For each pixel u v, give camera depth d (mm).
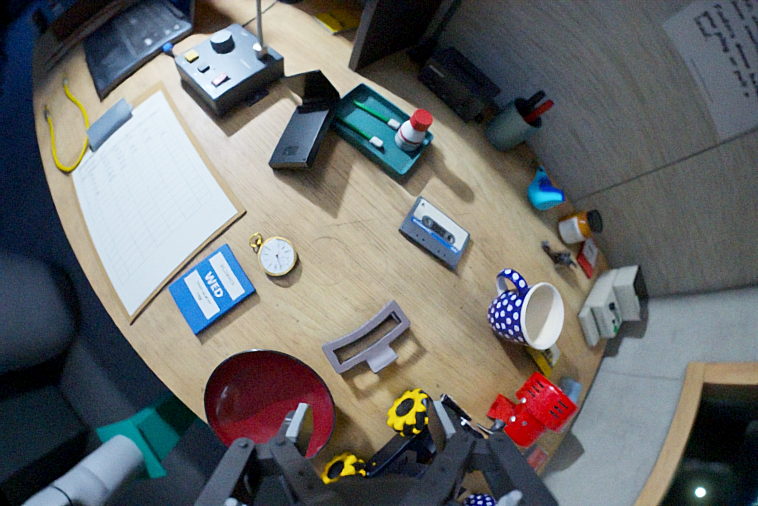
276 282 299
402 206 367
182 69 251
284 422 123
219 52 272
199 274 261
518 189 449
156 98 265
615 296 432
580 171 442
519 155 469
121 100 226
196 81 257
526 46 328
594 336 439
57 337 456
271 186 314
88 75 209
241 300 275
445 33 404
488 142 446
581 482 306
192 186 276
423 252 365
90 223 212
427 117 321
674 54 149
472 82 381
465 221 396
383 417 309
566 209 495
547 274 441
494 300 371
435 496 66
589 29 229
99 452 171
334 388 298
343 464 250
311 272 314
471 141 432
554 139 437
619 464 270
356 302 326
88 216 211
